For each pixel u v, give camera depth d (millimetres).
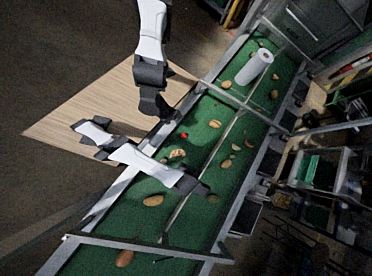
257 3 707
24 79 1087
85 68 1260
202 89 711
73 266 466
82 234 366
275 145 877
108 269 500
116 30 1416
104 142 337
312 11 835
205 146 724
